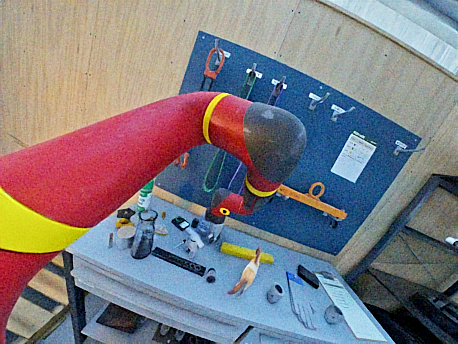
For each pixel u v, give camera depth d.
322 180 0.748
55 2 0.609
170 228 0.646
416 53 0.547
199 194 0.828
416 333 0.601
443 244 0.558
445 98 0.589
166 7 0.591
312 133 0.687
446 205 0.736
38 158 0.086
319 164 0.726
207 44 0.614
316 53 0.598
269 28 0.587
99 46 0.657
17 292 0.087
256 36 0.601
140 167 0.142
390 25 0.739
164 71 0.673
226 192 0.539
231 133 0.181
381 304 1.003
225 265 0.565
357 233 0.835
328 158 0.713
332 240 0.846
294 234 0.853
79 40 0.655
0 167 0.076
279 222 0.838
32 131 0.827
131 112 0.140
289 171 0.189
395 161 0.683
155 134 0.150
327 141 0.691
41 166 0.085
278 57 0.618
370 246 0.856
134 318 0.624
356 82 0.615
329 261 0.911
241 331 0.405
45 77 0.722
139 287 0.383
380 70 0.589
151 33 0.627
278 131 0.149
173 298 0.382
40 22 0.640
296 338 0.399
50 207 0.087
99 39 0.648
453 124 0.616
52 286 0.648
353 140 0.676
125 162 0.126
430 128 0.633
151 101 0.720
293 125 0.149
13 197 0.074
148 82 0.693
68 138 0.102
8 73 0.730
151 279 0.392
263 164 0.177
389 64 0.578
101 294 0.417
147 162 0.148
